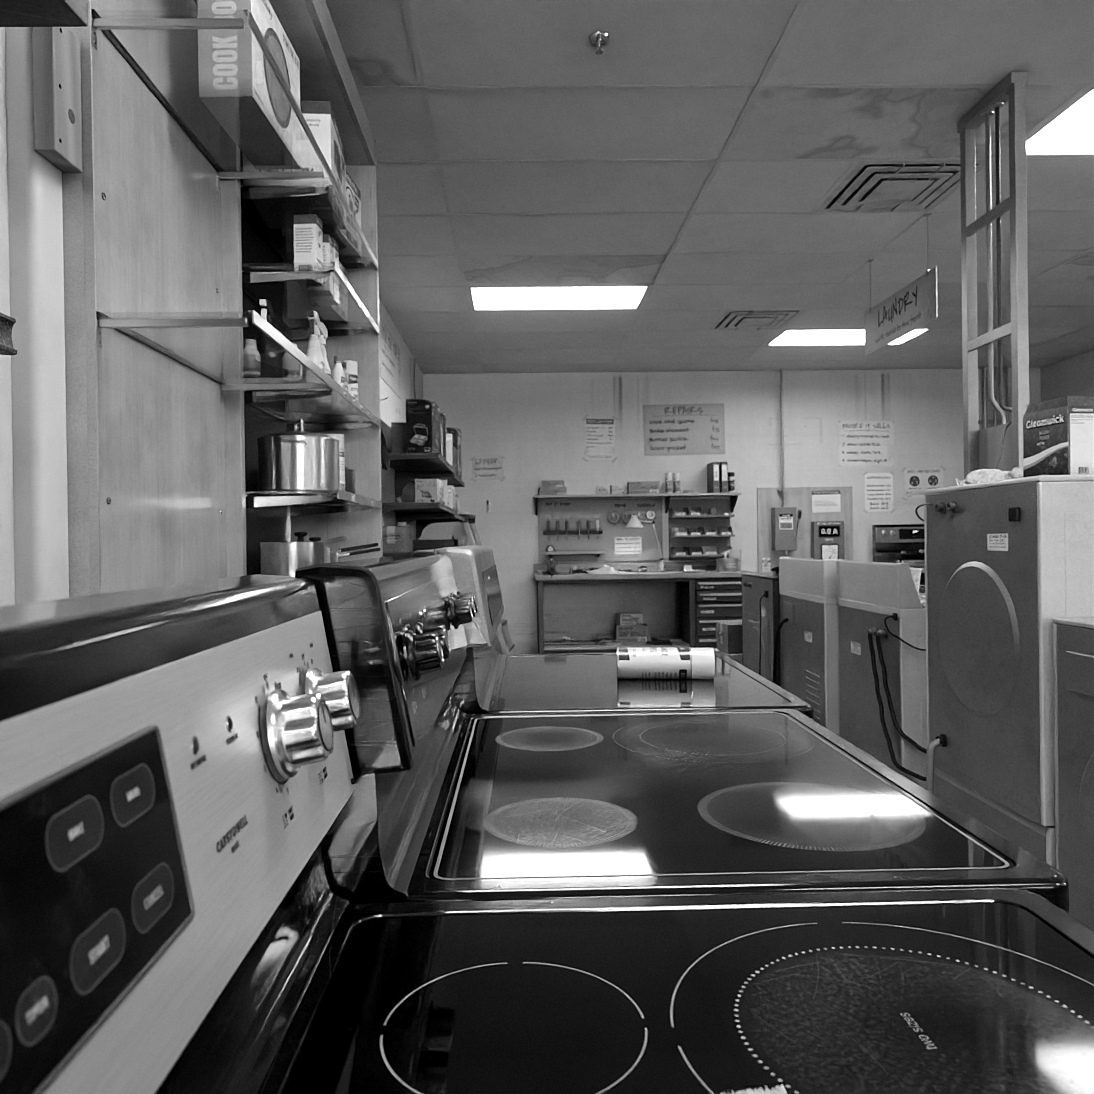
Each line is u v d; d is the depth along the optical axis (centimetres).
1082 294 595.3
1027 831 246.3
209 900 39.0
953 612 281.7
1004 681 252.4
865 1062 48.3
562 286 558.1
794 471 850.2
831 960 60.0
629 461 846.6
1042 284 569.9
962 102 328.5
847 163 380.8
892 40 286.8
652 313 629.0
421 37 281.2
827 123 343.6
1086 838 219.1
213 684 44.3
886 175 391.0
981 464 338.6
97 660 33.3
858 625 389.0
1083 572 235.5
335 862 71.8
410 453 515.3
